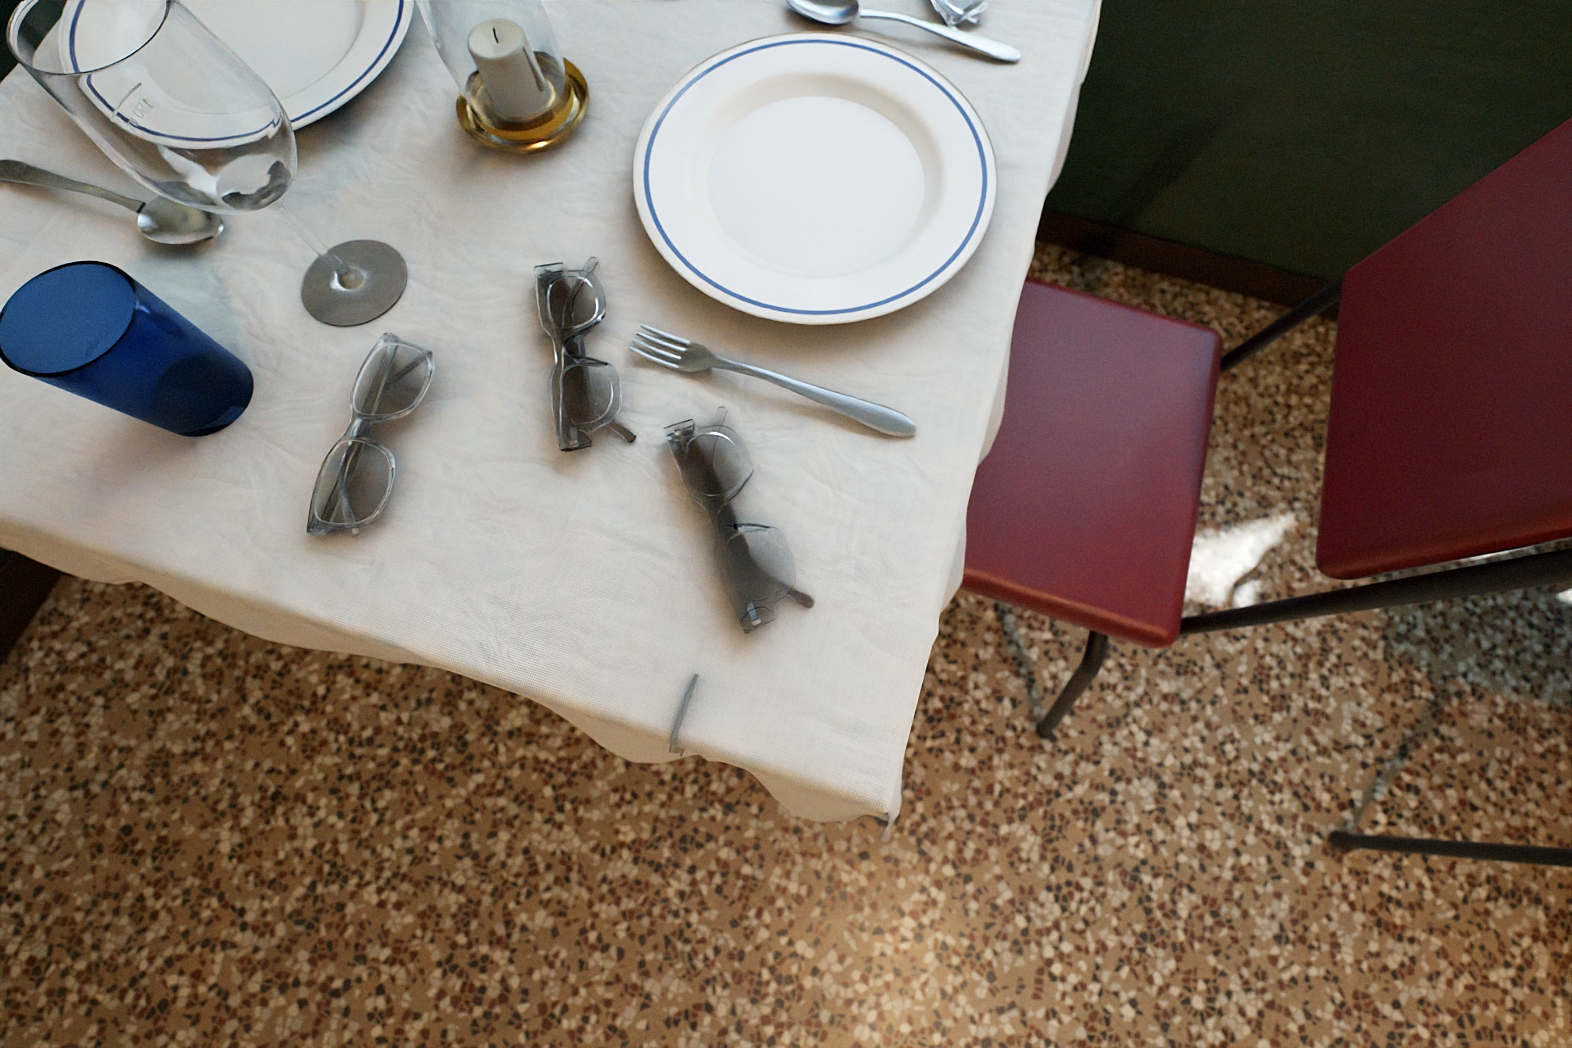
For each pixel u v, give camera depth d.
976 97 0.591
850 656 0.442
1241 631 1.204
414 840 1.074
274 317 0.510
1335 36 0.951
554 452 0.481
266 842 1.069
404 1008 1.006
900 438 0.490
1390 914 1.071
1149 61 1.055
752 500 0.473
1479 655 1.199
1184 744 1.143
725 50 0.571
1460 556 0.476
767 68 0.570
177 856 1.061
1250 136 1.115
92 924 1.030
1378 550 0.521
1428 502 0.491
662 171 0.534
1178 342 0.846
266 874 1.056
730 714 0.429
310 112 0.543
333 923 1.037
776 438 0.488
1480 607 1.226
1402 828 1.110
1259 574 1.236
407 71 0.586
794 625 0.447
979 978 1.033
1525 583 0.438
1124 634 0.746
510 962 1.026
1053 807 1.109
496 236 0.536
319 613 0.443
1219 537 1.257
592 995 1.015
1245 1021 1.022
